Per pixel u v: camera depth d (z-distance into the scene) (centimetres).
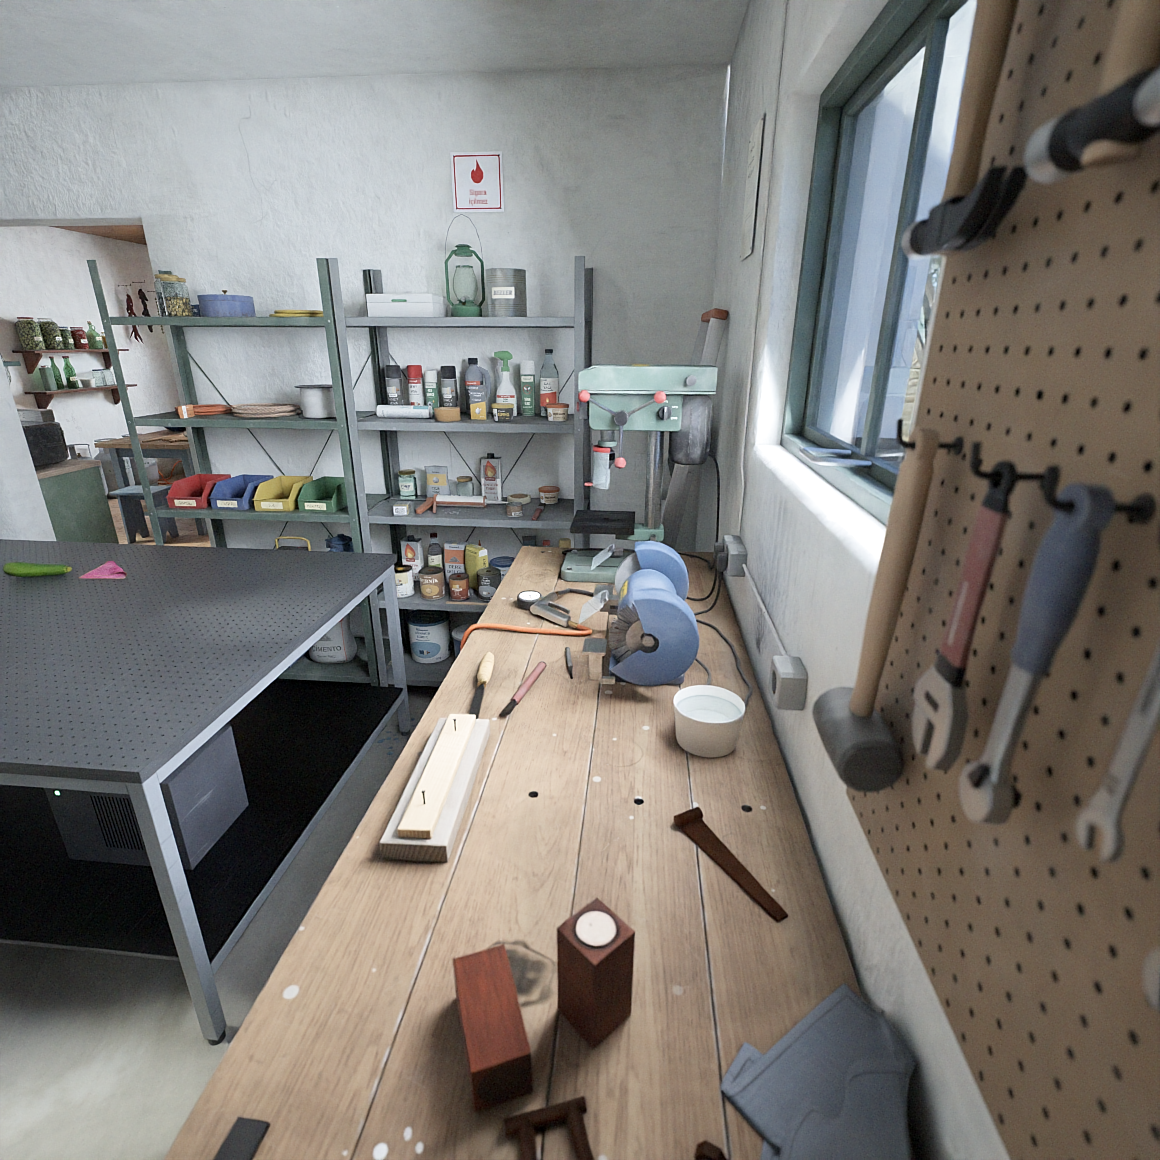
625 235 247.1
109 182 257.9
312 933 75.1
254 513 259.9
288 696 248.3
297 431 287.4
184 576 216.2
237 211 257.3
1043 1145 36.4
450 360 269.9
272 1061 61.8
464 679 131.2
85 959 168.1
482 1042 58.1
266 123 245.2
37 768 121.1
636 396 168.7
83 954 169.5
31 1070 142.6
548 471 282.7
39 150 256.1
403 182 247.7
